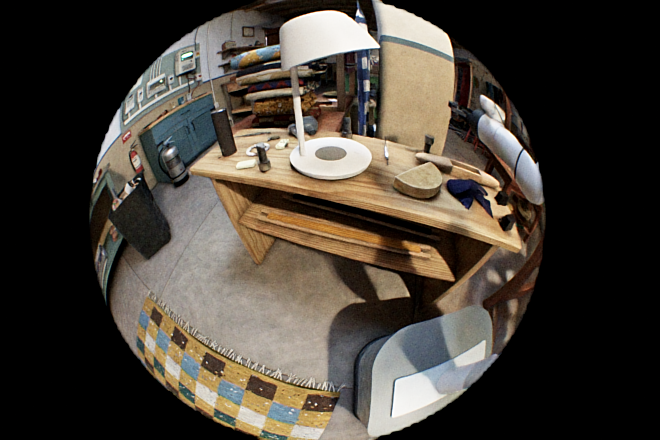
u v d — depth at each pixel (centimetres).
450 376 20.2
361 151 42.2
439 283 55.8
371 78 143.4
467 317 35.8
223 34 132.6
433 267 47.8
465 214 29.8
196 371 45.5
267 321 68.9
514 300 48.6
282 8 156.5
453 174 38.4
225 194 55.4
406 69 41.2
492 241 26.1
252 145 52.8
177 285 77.8
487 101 14.7
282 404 41.0
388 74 45.5
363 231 58.9
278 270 85.9
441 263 48.2
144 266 83.9
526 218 65.2
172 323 61.1
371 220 59.6
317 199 66.2
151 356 39.4
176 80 119.5
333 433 27.1
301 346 61.4
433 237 53.2
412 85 45.3
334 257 89.5
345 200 35.7
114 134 60.2
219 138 44.6
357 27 15.8
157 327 56.5
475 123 21.8
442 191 34.7
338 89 75.9
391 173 39.1
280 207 68.0
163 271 83.1
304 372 53.3
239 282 81.5
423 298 66.4
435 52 29.4
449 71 33.2
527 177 9.9
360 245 55.4
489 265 73.4
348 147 43.8
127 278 74.1
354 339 62.3
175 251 93.6
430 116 51.6
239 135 61.1
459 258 45.9
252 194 69.7
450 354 29.4
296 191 38.7
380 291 75.9
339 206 63.5
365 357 46.3
